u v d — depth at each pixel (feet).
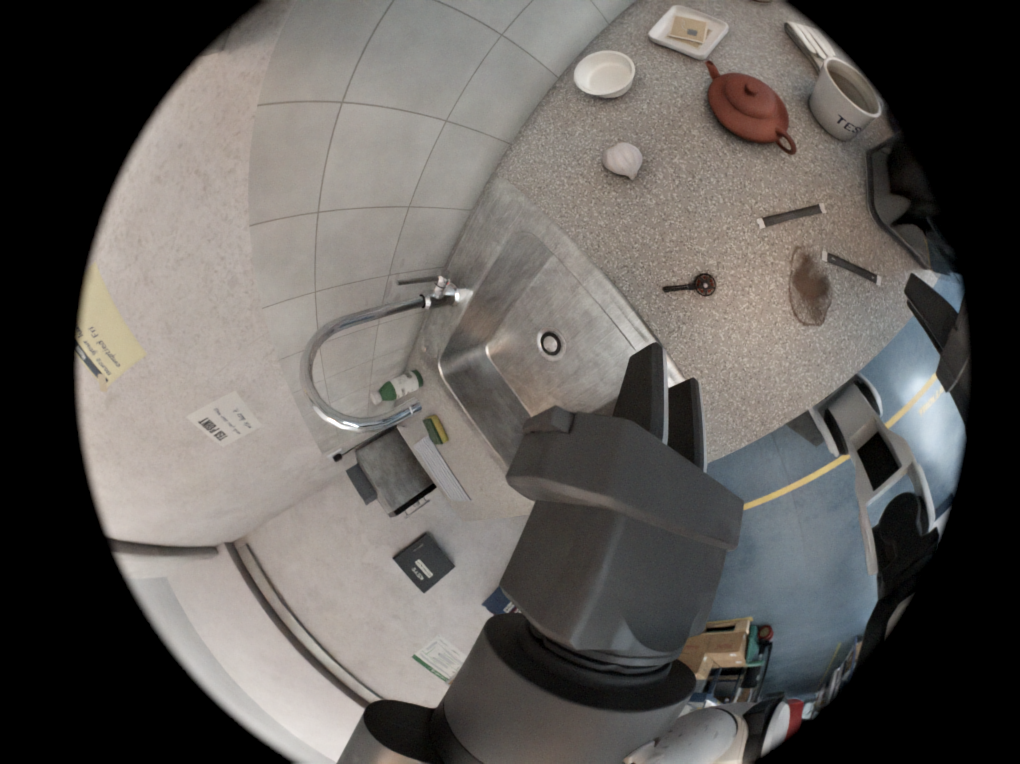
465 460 2.616
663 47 0.405
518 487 0.268
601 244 1.072
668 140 0.684
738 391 0.889
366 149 0.669
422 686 2.570
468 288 1.684
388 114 0.586
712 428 1.015
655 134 0.701
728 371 0.899
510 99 0.809
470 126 0.866
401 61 0.394
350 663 2.191
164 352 0.369
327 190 0.701
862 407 0.703
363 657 2.473
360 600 3.381
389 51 0.327
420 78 0.507
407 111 0.623
